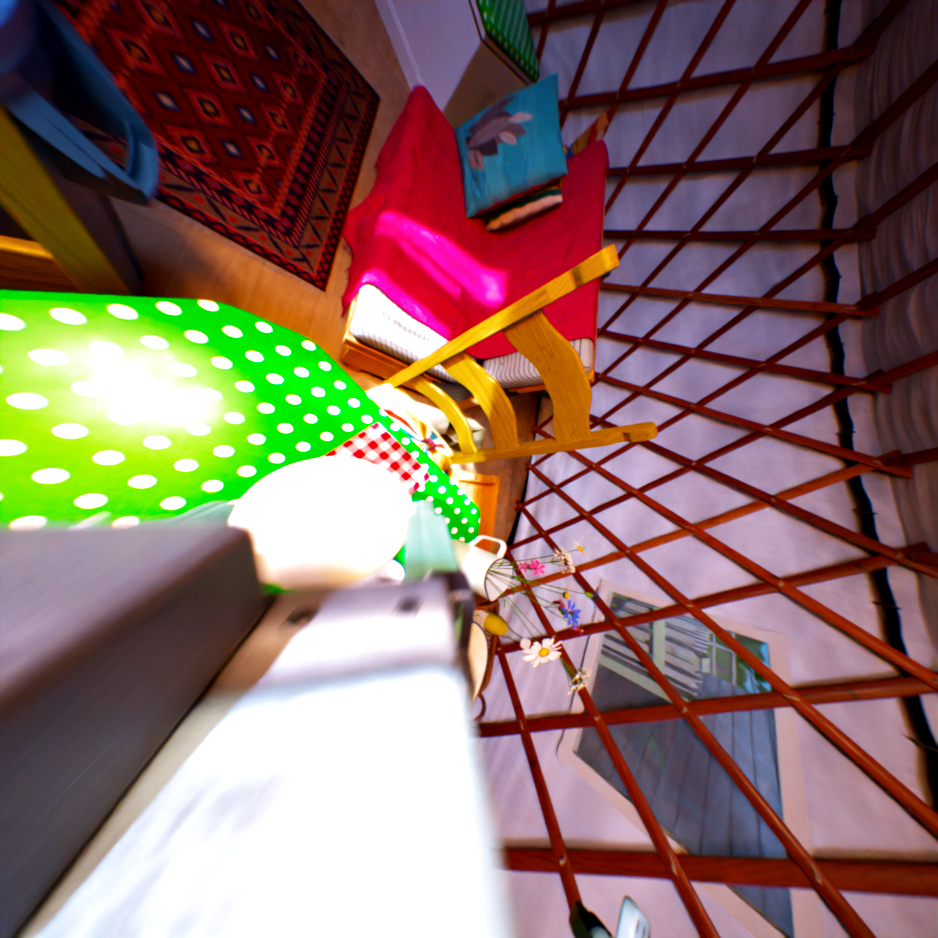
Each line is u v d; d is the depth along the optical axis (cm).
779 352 118.0
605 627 116.3
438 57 127.6
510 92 143.7
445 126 108.3
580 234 104.4
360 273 91.1
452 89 131.8
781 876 61.2
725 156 127.8
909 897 55.1
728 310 134.8
